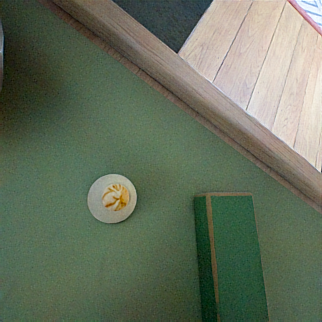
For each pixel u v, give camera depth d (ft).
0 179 0.349
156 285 0.412
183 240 0.456
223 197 0.446
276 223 0.578
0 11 0.411
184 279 0.437
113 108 0.461
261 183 0.590
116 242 0.400
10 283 0.324
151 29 1.062
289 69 4.142
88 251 0.377
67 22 0.466
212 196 0.435
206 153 0.536
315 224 0.643
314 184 0.595
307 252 0.601
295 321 0.528
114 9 0.451
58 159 0.392
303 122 3.915
